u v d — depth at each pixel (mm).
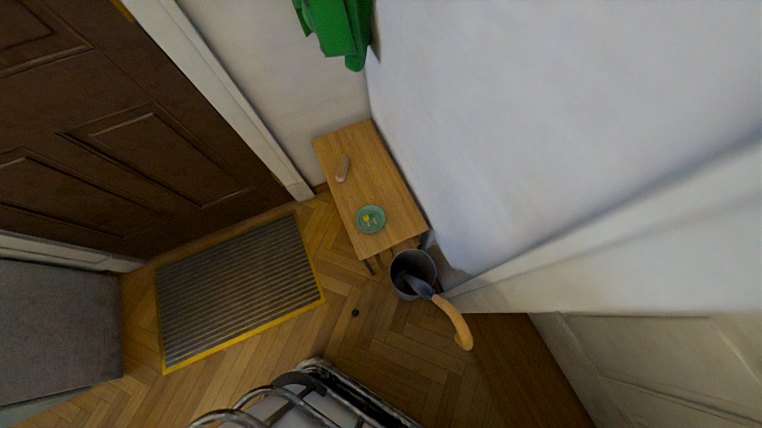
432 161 723
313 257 1479
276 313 1376
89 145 843
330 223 1549
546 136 319
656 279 246
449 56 443
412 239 1201
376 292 1394
